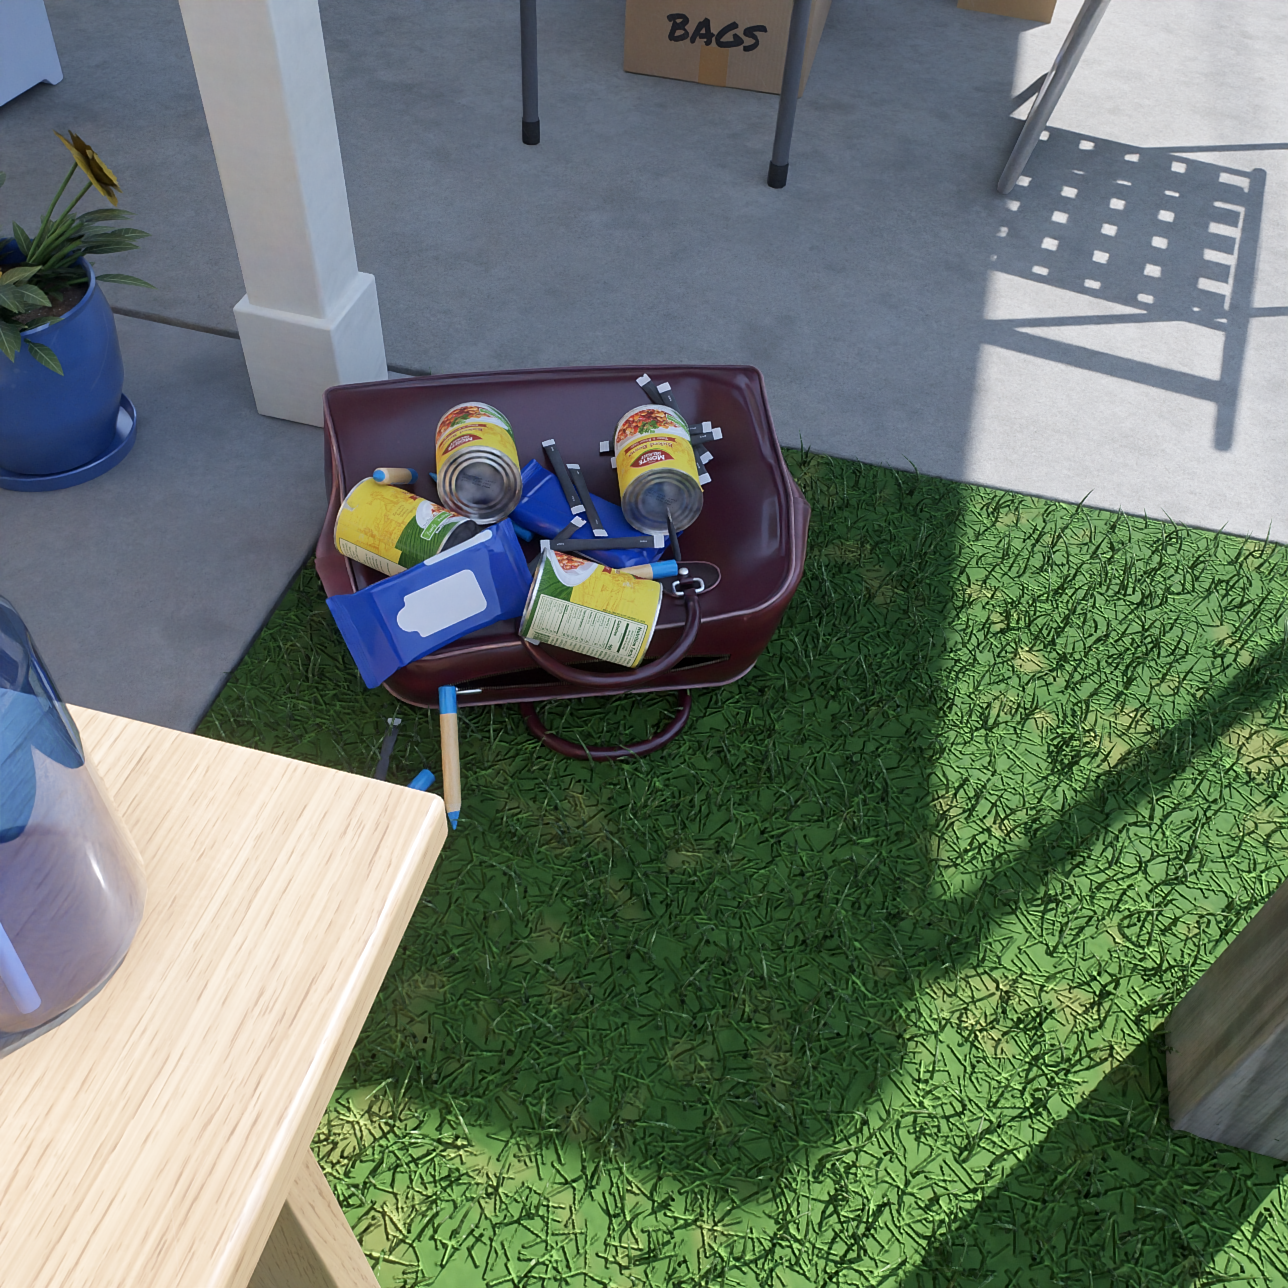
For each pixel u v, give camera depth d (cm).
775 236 169.7
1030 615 119.4
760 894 95.0
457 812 100.3
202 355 143.4
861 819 102.2
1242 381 151.2
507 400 115.5
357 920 45.1
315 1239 55.4
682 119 193.0
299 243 119.4
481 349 147.5
